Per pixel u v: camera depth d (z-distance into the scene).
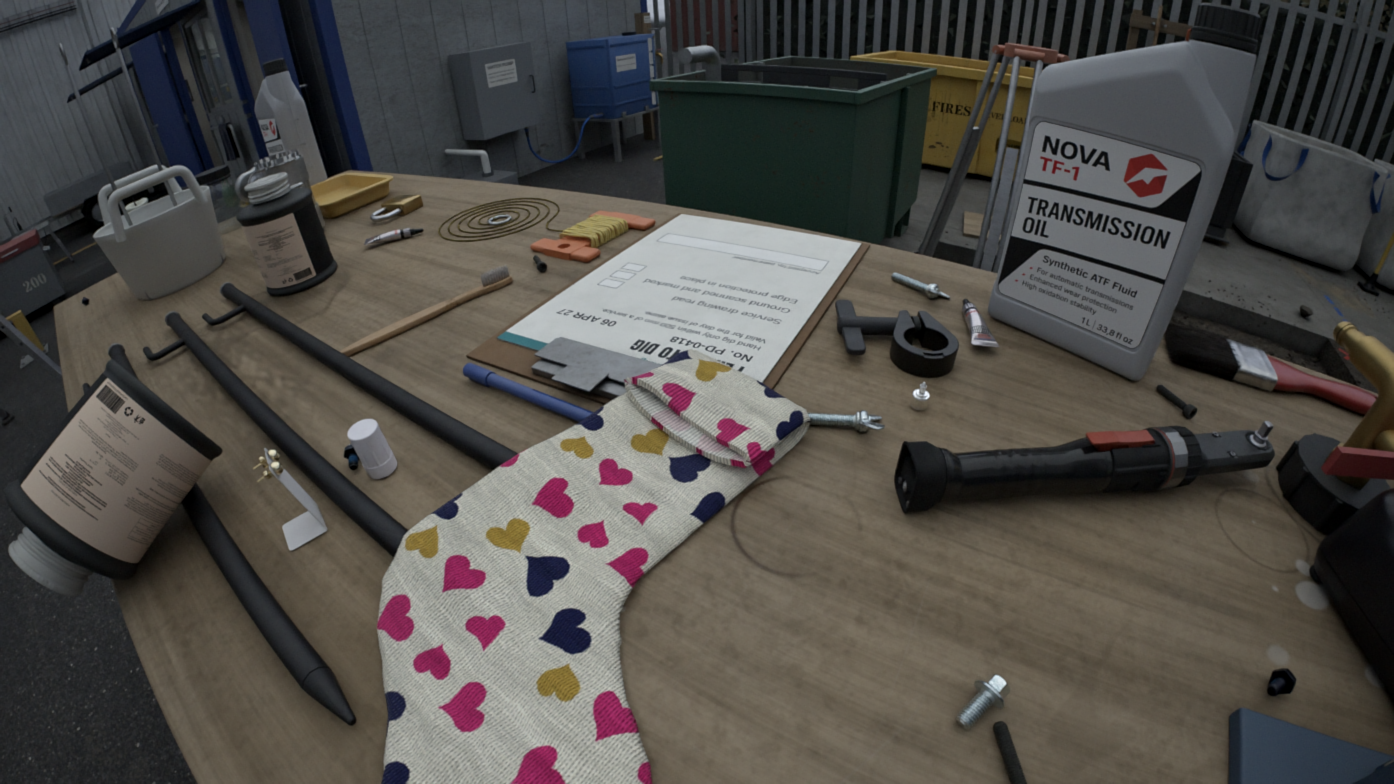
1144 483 0.255
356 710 0.198
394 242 0.644
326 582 0.252
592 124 4.569
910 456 0.281
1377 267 2.258
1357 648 0.168
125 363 0.423
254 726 0.187
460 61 3.170
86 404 0.216
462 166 3.637
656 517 0.274
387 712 0.199
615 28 4.362
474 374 0.379
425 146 3.338
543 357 0.389
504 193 0.769
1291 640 0.182
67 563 0.202
